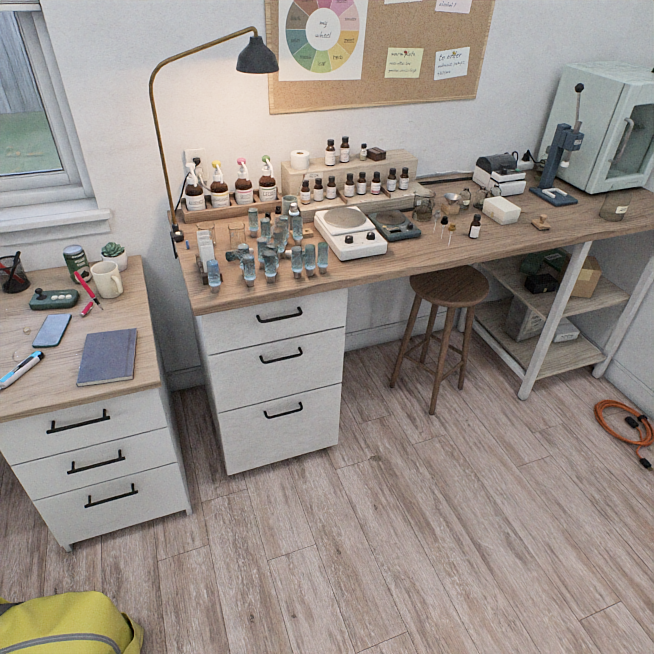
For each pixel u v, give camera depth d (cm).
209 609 157.4
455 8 170.8
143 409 140.7
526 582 166.7
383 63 173.5
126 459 150.4
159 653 147.5
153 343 145.0
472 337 267.4
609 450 210.7
